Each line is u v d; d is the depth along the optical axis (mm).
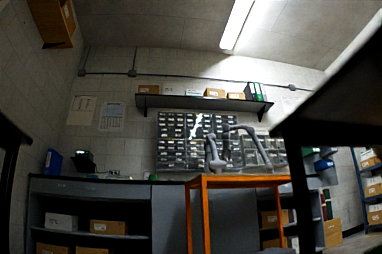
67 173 2000
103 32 2552
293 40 2782
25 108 1430
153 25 2538
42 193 1515
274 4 2228
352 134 733
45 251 1297
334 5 2092
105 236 1432
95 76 2556
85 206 1881
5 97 1139
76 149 2126
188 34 2720
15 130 579
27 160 1471
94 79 2534
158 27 2576
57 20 1402
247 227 1597
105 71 2612
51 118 1935
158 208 1559
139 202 1590
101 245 1605
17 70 1252
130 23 2471
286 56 3117
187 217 1401
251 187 1659
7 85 1148
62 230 1423
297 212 577
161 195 1606
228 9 2340
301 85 3121
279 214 1633
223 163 1454
